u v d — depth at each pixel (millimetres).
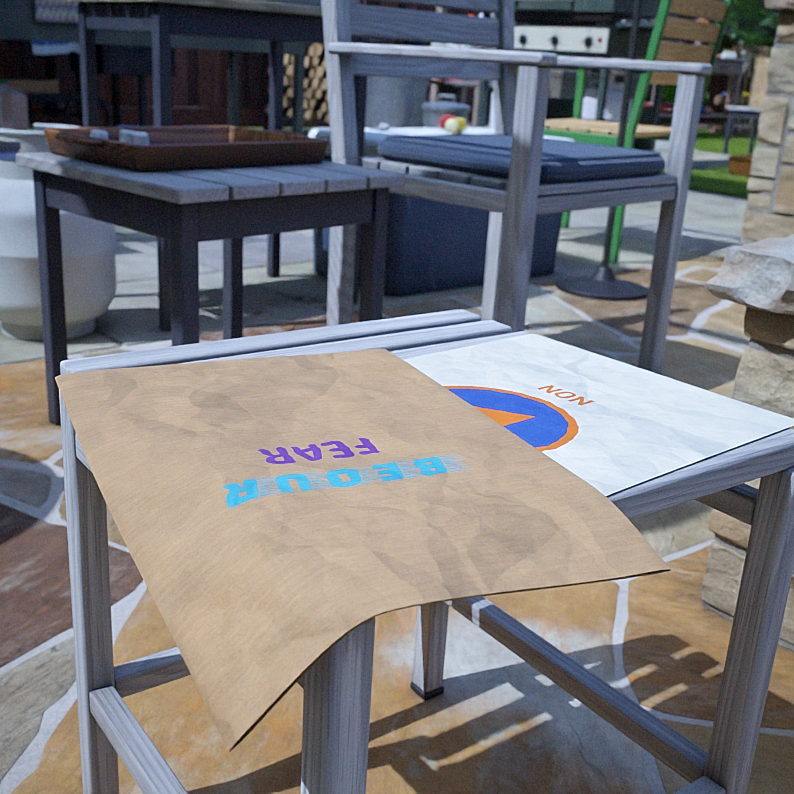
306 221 1503
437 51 1741
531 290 2936
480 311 2654
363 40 2428
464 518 497
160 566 494
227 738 417
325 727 454
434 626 1009
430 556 459
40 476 1509
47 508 1415
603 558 484
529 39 5425
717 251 3757
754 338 1126
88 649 776
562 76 8285
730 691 705
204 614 460
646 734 782
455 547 469
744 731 703
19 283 2082
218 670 438
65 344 1677
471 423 626
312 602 430
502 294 1748
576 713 1030
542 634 1169
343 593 428
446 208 2766
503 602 1233
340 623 417
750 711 699
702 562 1364
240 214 1407
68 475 734
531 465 566
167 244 2234
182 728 973
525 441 602
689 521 1487
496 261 2413
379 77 6680
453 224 2804
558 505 518
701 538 1434
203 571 477
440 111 6472
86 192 1492
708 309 2838
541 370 748
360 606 420
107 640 784
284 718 996
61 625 1131
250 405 637
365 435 598
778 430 650
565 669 852
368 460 561
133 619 1151
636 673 1104
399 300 2722
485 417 637
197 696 1022
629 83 2789
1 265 2075
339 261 2042
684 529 1460
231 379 687
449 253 2830
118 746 742
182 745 950
